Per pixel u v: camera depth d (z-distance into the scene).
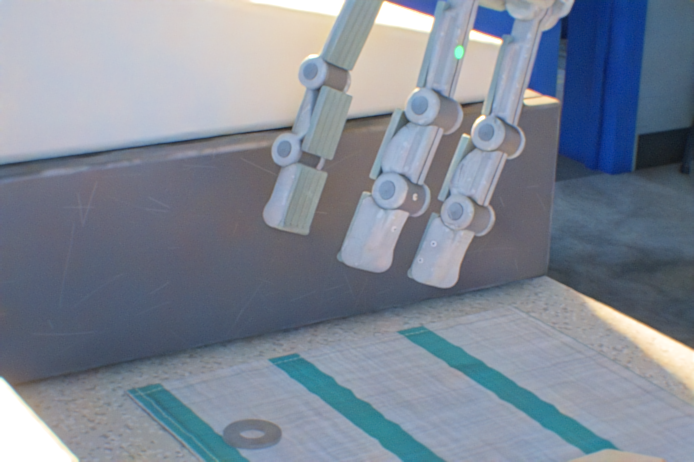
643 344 0.785
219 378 0.729
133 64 0.698
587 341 0.787
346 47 0.690
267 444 0.663
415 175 0.627
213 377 0.730
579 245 3.604
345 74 0.698
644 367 0.759
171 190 0.714
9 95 0.672
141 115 0.708
